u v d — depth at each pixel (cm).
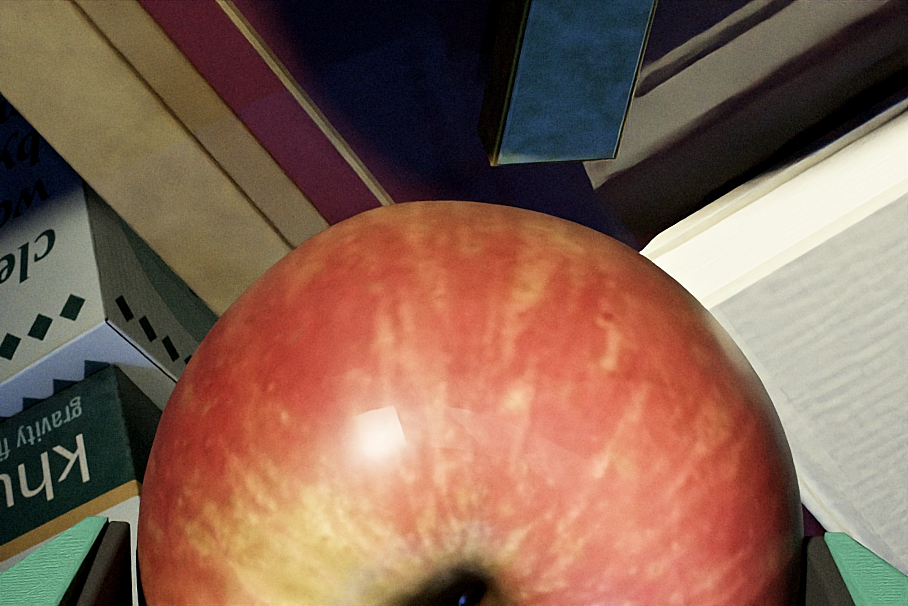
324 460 16.4
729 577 16.8
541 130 38.8
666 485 16.5
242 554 16.7
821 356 44.0
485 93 39.3
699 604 16.7
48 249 87.9
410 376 16.5
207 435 17.2
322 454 16.4
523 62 37.5
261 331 17.4
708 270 42.8
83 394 85.0
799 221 42.2
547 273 17.3
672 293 17.9
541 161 39.4
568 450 16.4
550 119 38.7
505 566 16.6
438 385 16.4
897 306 43.4
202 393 17.5
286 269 18.0
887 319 43.6
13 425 85.8
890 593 16.8
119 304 85.6
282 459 16.6
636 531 16.4
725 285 42.0
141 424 84.8
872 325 43.6
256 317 17.6
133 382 86.6
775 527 17.3
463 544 16.5
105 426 83.5
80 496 81.9
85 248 86.7
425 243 17.5
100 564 17.4
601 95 38.5
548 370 16.6
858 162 42.1
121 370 85.9
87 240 86.9
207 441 17.2
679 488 16.5
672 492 16.5
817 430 45.9
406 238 17.6
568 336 16.8
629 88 38.6
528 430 16.4
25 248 88.7
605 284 17.4
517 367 16.6
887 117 42.2
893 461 47.5
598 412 16.5
